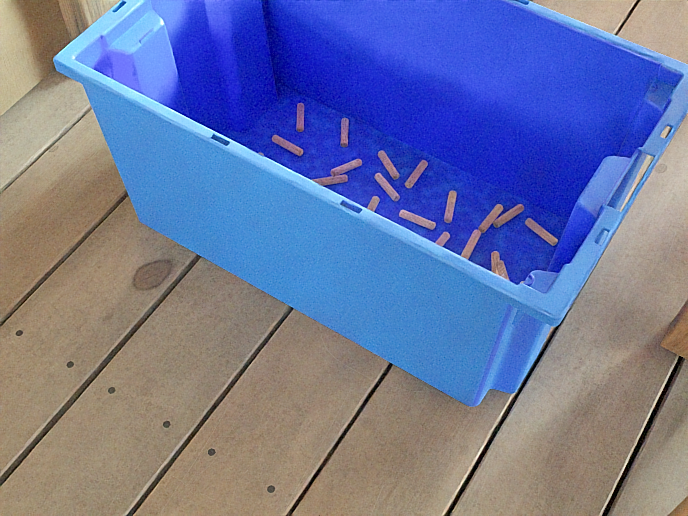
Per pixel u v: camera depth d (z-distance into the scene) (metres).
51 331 0.886
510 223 0.958
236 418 0.836
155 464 0.812
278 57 1.040
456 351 0.775
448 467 0.811
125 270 0.926
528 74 0.861
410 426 0.832
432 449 0.820
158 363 0.868
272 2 0.986
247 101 1.000
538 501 0.794
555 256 0.769
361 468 0.810
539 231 0.944
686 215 0.968
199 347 0.878
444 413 0.840
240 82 0.972
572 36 0.807
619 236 0.952
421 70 0.932
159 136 0.789
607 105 0.835
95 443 0.823
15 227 0.956
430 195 0.978
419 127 0.989
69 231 0.953
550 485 0.802
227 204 0.813
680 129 1.036
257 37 0.963
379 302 0.788
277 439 0.825
